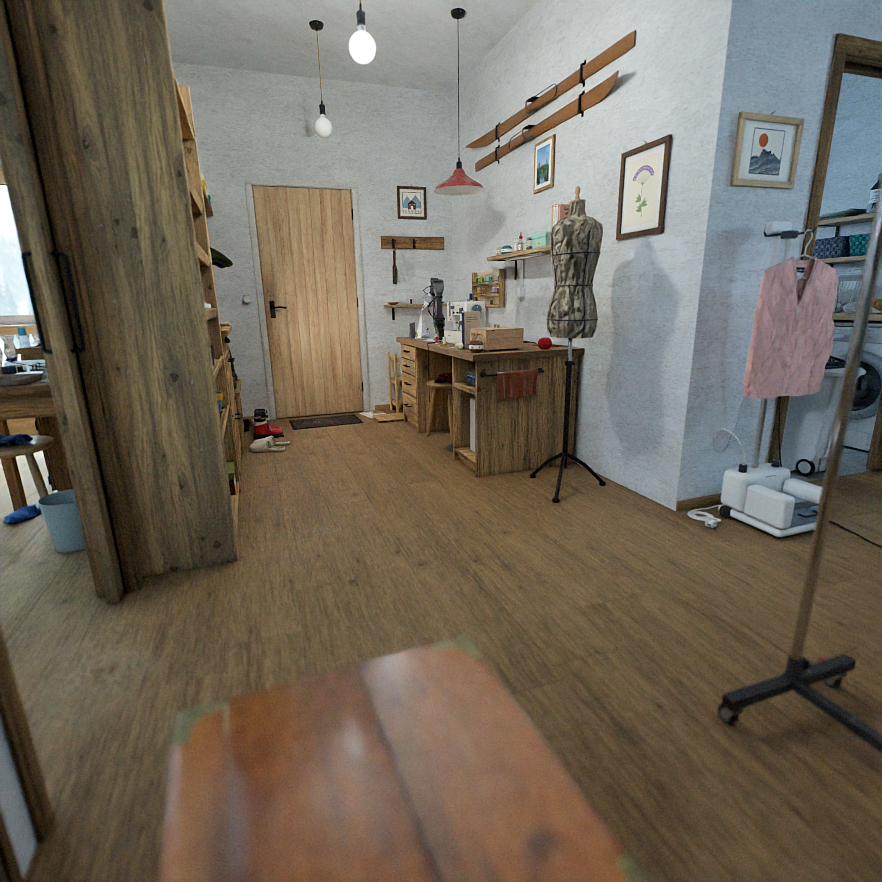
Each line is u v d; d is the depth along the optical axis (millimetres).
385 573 2097
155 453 2015
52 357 1725
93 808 1139
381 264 4890
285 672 1546
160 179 1802
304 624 1775
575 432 3411
